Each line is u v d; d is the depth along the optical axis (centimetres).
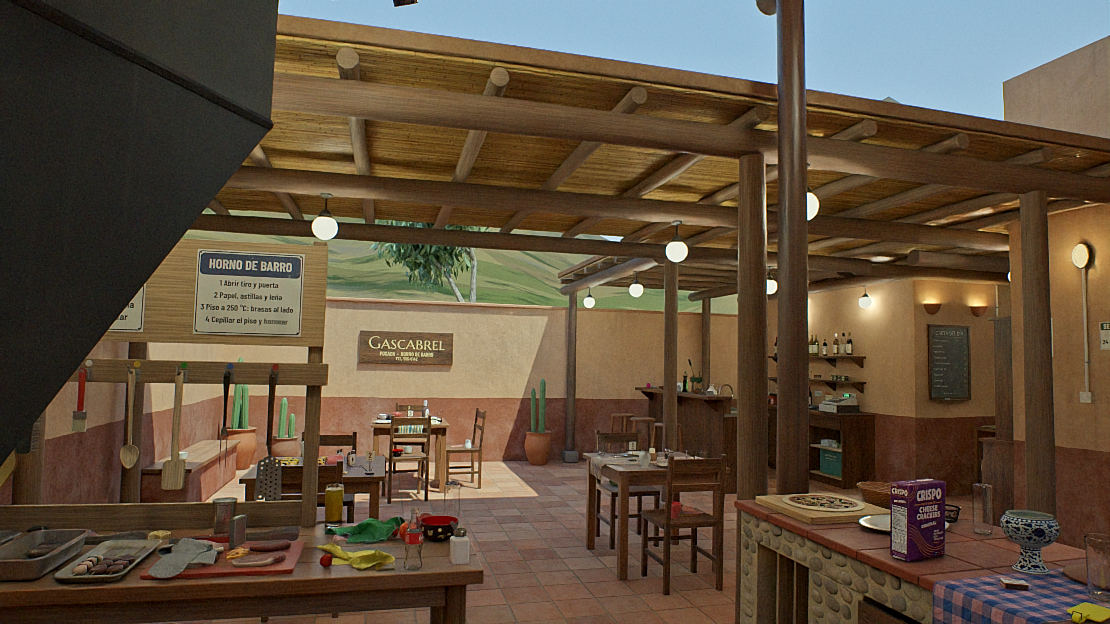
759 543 244.8
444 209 520.4
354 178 409.9
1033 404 356.0
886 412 786.3
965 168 345.9
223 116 51.5
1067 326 486.7
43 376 37.7
